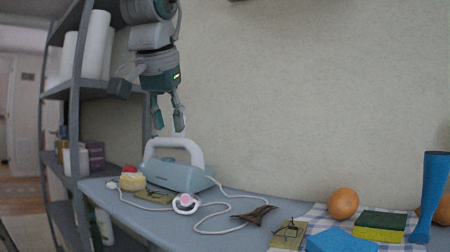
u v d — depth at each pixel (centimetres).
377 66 46.4
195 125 79.5
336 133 52.7
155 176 65.8
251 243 35.1
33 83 308.2
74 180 64.6
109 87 27.3
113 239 91.4
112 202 48.8
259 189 64.7
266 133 64.1
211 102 75.6
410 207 39.2
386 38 44.4
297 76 59.1
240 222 44.0
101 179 66.6
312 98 56.6
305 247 30.7
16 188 225.4
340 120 52.2
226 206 53.3
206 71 77.2
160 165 66.1
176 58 33.9
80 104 143.4
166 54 32.4
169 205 51.8
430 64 37.4
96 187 57.9
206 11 78.3
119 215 43.2
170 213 47.0
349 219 40.9
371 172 46.7
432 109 37.5
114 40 119.4
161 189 63.3
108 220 90.2
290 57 60.2
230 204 54.7
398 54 42.8
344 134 51.4
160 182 64.1
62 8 173.8
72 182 65.3
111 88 27.2
